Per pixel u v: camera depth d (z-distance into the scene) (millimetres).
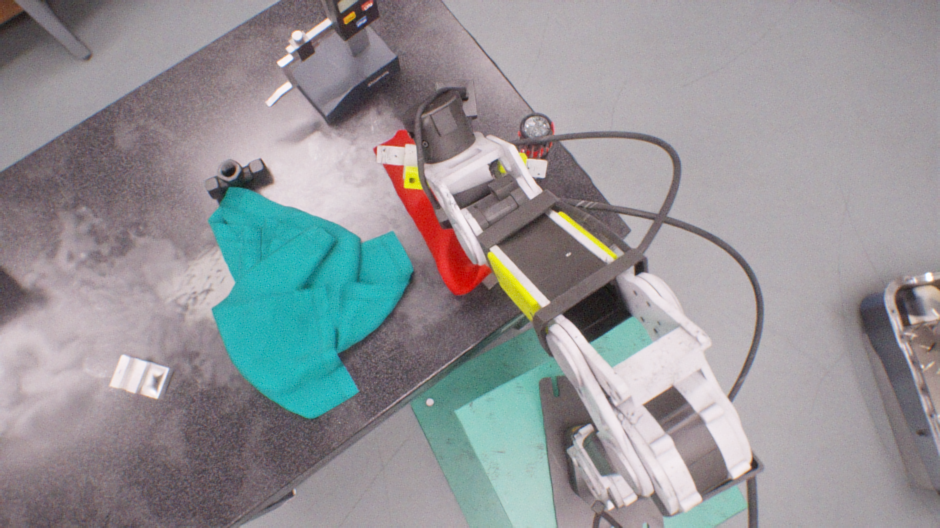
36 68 1934
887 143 1871
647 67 1932
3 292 851
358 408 814
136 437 805
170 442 804
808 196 1832
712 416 392
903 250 1792
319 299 840
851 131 1880
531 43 1952
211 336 836
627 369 376
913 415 1580
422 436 1673
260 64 932
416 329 838
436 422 1669
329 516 1625
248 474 795
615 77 1924
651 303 412
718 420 396
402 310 844
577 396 795
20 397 817
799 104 1902
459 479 1635
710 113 1895
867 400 1693
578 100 1905
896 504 1630
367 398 817
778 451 1662
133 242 867
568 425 786
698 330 376
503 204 553
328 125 909
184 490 790
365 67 884
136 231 871
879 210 1821
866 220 1814
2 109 1901
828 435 1672
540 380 799
